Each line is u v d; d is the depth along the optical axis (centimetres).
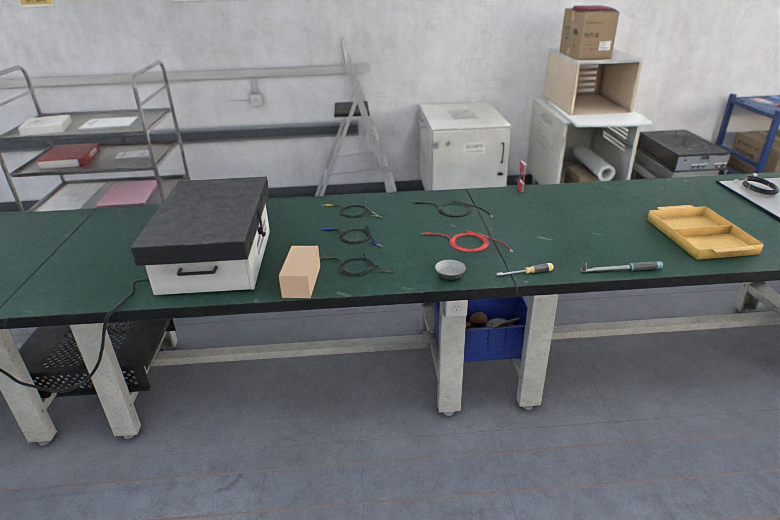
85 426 241.0
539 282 188.1
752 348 274.4
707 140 466.5
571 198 250.2
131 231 232.8
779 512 195.3
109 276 200.0
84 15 384.7
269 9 391.2
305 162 450.9
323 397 252.6
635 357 271.0
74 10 382.7
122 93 413.1
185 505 204.7
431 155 378.0
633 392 249.8
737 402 242.6
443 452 222.9
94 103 415.4
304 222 235.8
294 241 220.4
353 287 188.7
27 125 319.0
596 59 364.8
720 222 219.9
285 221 237.2
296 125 433.3
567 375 260.9
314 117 432.6
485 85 429.5
